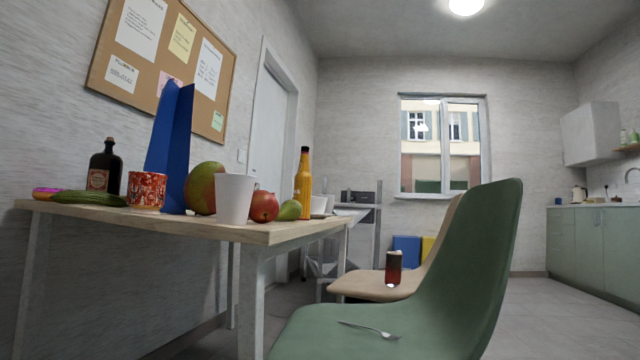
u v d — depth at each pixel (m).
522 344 1.386
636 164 2.296
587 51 2.917
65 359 0.714
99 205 0.665
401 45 3.487
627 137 2.323
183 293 1.301
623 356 1.224
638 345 1.330
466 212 0.797
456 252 0.784
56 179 0.709
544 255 2.999
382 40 3.416
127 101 0.947
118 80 0.899
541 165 3.154
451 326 0.612
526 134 3.245
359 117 3.731
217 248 1.628
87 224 0.811
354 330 0.689
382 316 0.790
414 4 2.669
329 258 2.927
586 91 2.976
